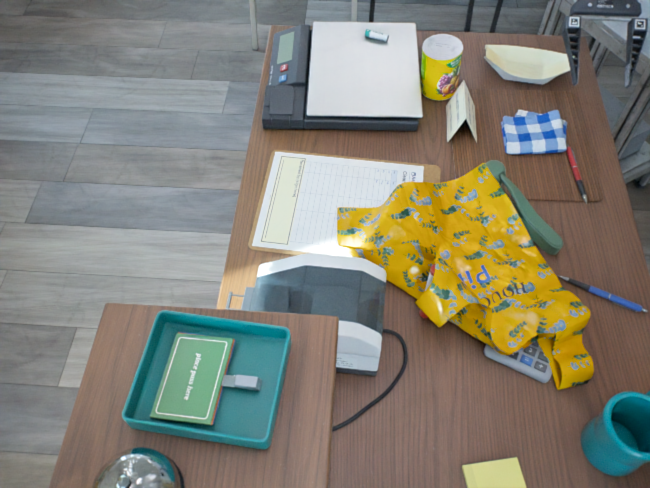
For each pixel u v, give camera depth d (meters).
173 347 0.664
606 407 0.766
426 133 1.173
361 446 0.839
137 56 2.457
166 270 1.884
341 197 1.081
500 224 1.037
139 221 1.991
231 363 0.660
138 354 0.671
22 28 2.566
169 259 1.906
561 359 0.878
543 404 0.871
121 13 2.618
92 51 2.477
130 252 1.922
